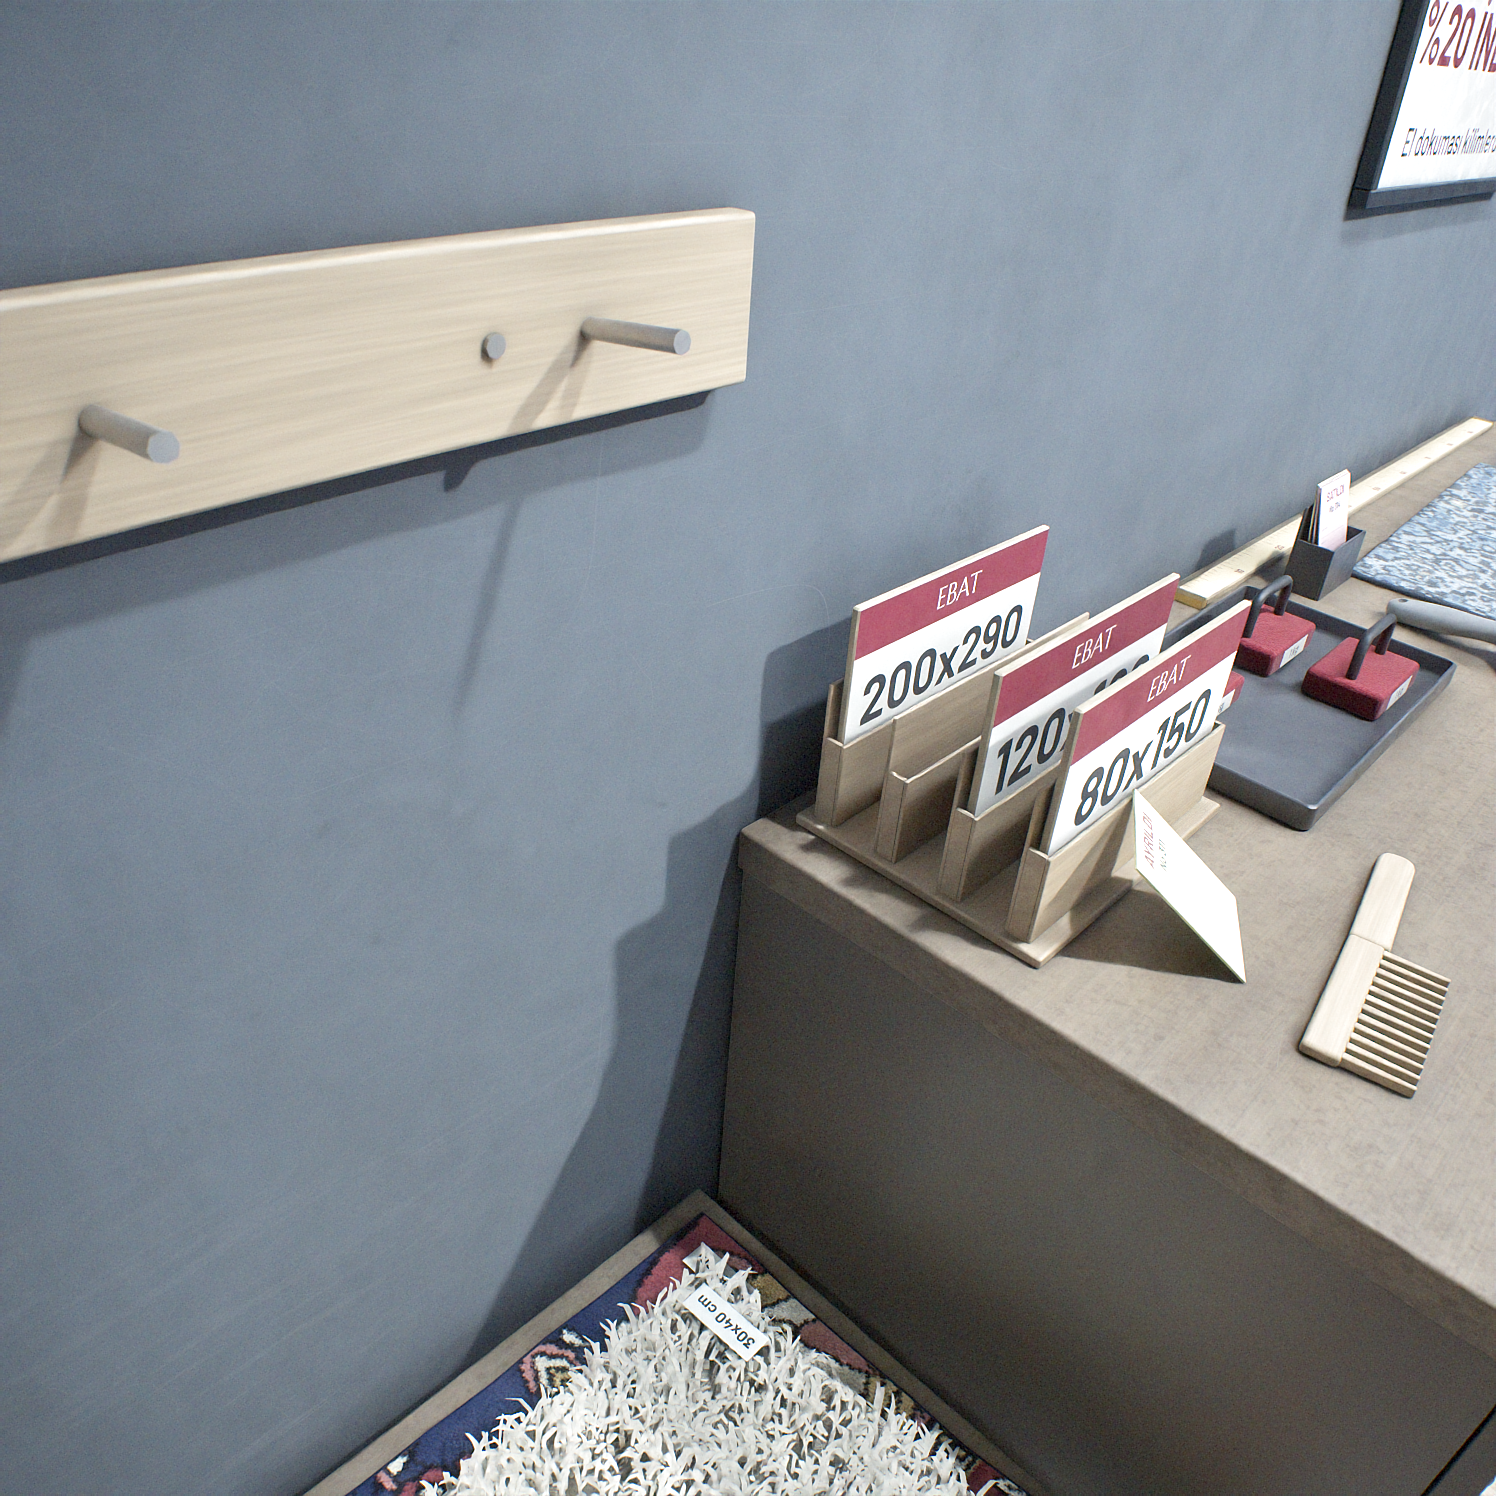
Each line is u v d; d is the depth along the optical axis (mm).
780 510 676
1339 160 1034
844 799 767
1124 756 688
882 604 713
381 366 440
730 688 713
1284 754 893
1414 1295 541
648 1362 774
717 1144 962
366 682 519
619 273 501
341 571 486
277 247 411
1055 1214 706
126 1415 601
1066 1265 715
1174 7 745
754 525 665
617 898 721
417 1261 731
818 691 784
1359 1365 584
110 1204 536
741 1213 977
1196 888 702
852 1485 711
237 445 413
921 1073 747
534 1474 708
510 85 447
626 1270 880
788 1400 756
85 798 446
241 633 465
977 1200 753
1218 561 1213
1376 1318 567
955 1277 800
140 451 341
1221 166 880
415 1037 642
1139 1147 639
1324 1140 589
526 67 448
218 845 499
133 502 395
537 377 494
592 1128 813
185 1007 521
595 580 594
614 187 501
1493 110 1256
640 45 480
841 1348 830
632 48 478
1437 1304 533
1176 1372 680
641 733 671
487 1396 785
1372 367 1342
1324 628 1074
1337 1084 621
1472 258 1461
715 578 660
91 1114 508
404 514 497
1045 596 969
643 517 599
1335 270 1135
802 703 776
